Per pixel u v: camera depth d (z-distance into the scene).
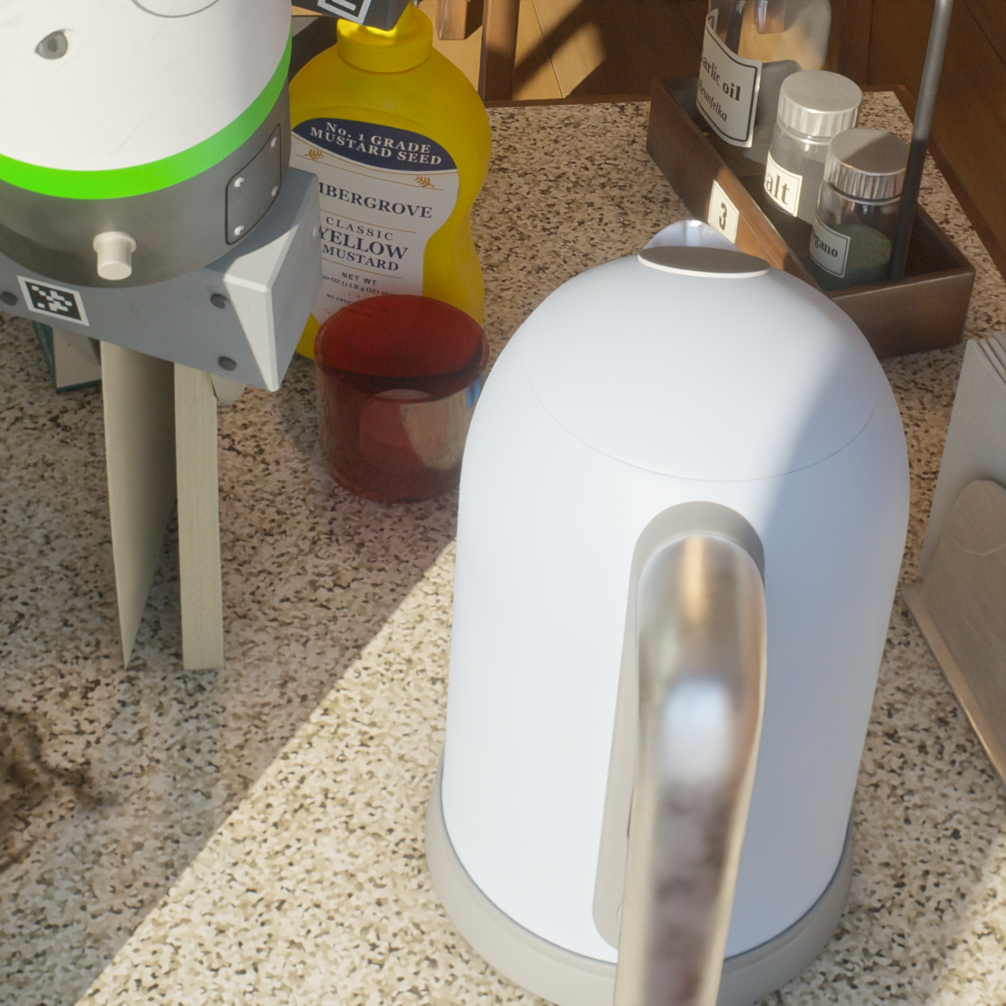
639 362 0.640
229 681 0.835
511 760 0.689
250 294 0.662
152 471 0.862
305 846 0.772
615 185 1.144
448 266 0.966
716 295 0.658
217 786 0.792
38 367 0.984
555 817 0.687
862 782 0.817
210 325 0.685
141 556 0.851
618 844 0.679
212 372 0.711
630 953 0.611
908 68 2.746
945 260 1.044
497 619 0.669
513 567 0.653
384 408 0.948
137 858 0.762
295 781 0.797
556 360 0.653
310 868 0.765
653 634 0.590
